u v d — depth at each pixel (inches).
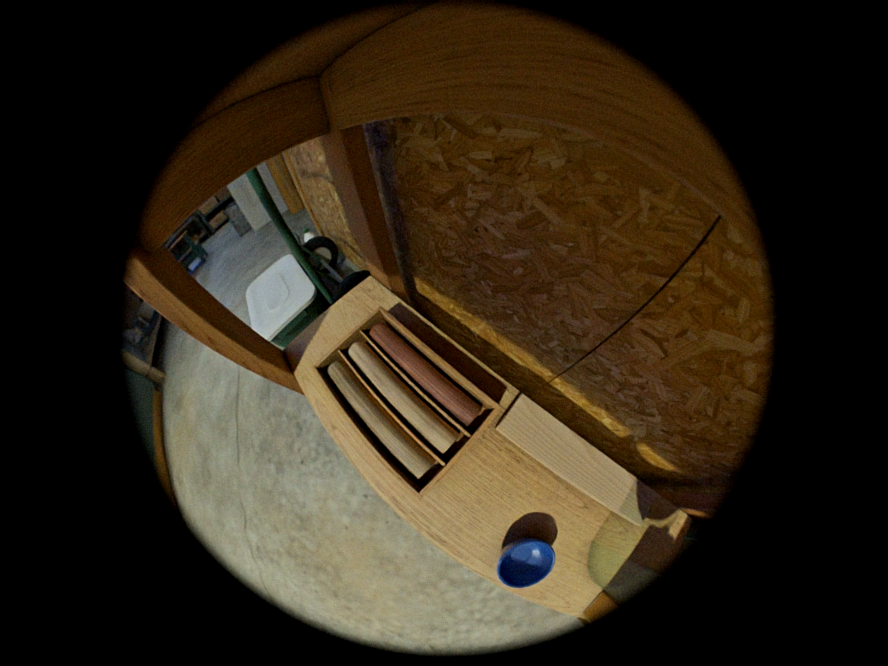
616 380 9.57
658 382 7.09
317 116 5.45
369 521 14.18
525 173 6.27
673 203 3.10
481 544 7.39
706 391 4.62
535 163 5.69
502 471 9.82
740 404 2.80
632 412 9.76
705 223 2.51
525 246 8.90
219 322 7.08
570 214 6.24
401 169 10.33
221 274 39.39
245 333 9.63
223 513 10.13
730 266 2.30
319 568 9.78
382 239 13.34
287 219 51.31
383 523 14.18
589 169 4.53
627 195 4.18
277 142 5.01
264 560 8.17
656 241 4.30
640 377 7.98
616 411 11.02
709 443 4.80
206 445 15.25
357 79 3.54
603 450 15.68
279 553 9.60
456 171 8.24
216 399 19.81
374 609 7.43
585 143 3.96
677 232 3.50
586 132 2.22
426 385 11.28
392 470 8.47
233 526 9.57
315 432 19.15
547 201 6.54
